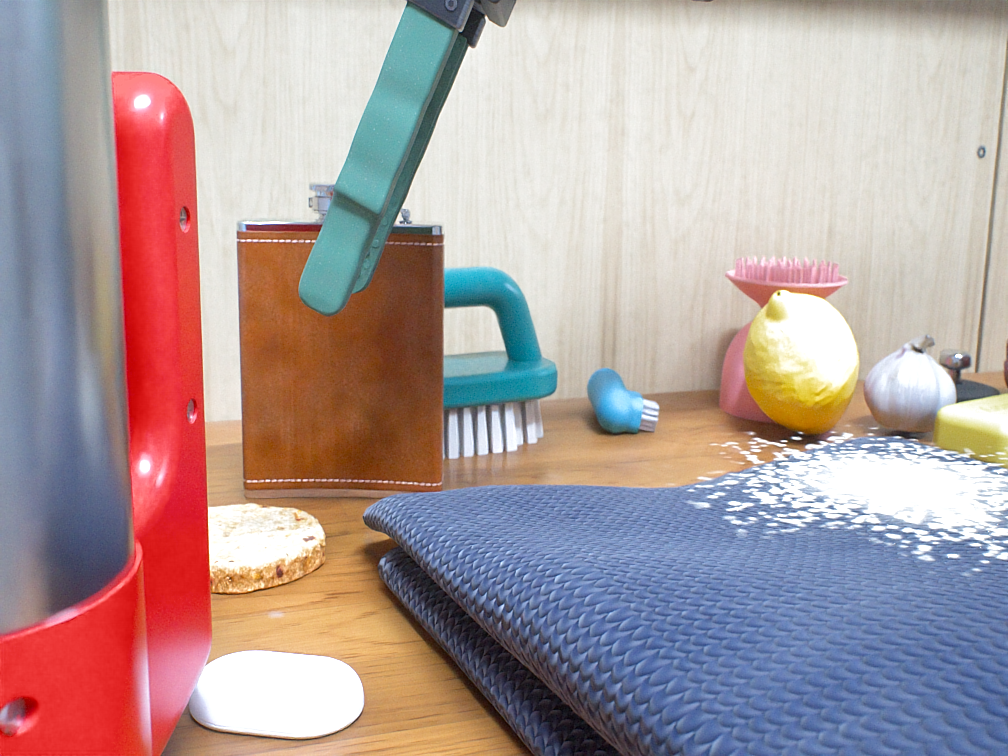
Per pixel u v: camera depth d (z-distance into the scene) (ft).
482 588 1.068
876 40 2.470
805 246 2.509
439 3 1.169
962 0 2.522
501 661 1.084
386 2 2.115
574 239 2.327
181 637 0.935
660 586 0.941
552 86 2.250
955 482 1.157
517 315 2.002
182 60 2.018
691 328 2.454
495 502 1.338
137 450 0.893
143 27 1.987
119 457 0.689
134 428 0.895
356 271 1.246
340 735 1.045
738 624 0.853
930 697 0.726
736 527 1.221
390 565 1.339
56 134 0.606
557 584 0.986
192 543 0.947
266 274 1.637
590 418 2.212
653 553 1.045
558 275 2.330
